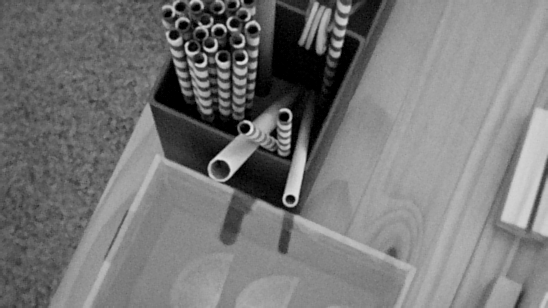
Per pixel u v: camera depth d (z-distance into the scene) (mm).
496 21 736
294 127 715
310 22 565
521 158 693
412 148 718
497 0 739
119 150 1497
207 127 596
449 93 726
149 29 1531
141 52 1525
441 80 727
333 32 573
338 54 603
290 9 610
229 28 519
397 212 709
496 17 737
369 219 708
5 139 1498
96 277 699
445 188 713
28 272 1462
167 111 597
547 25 736
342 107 652
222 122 618
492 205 711
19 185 1486
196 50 529
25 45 1525
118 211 708
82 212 1479
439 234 707
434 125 721
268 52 640
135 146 716
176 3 524
